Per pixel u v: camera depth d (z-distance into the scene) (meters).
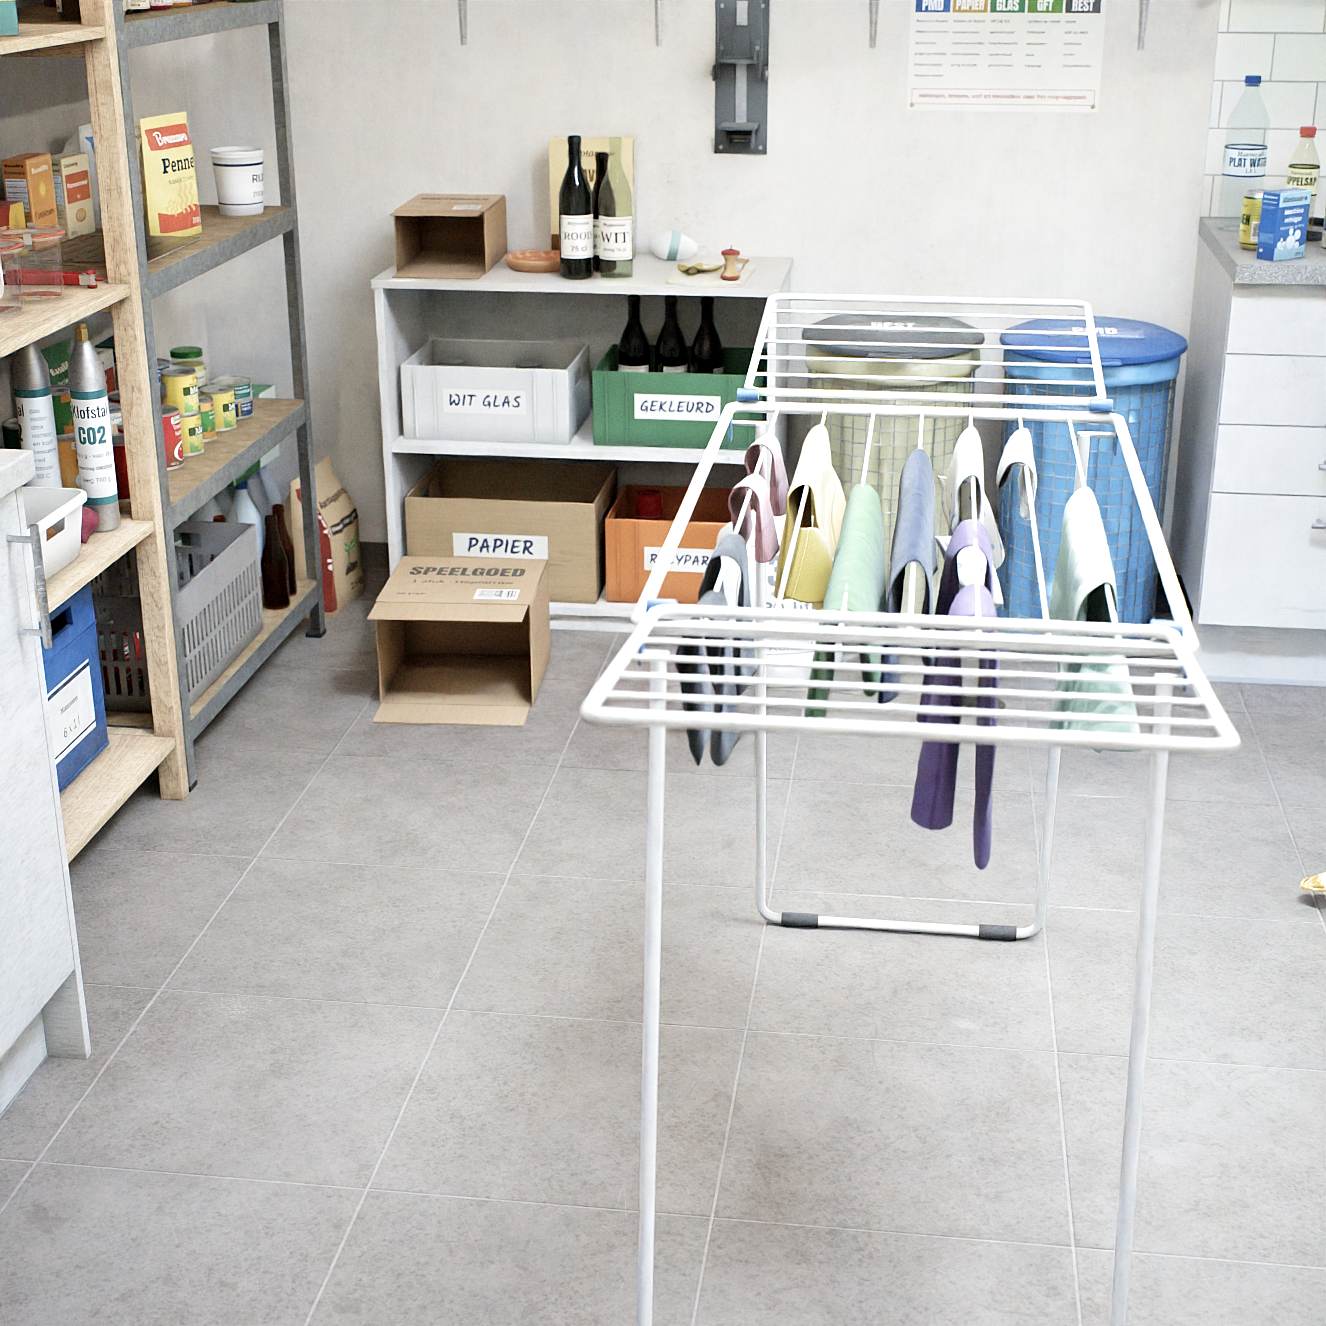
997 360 4.608
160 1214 2.552
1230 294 3.938
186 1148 2.687
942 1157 2.664
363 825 3.620
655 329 4.674
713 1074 2.853
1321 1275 2.435
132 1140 2.704
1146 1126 2.730
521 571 4.258
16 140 3.794
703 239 4.599
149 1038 2.946
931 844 3.543
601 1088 2.820
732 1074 2.853
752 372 2.875
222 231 3.899
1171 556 4.720
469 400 4.450
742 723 1.536
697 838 3.568
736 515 2.460
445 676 4.300
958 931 3.219
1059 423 4.224
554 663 4.383
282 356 4.839
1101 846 3.534
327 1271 2.446
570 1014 3.007
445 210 4.335
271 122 4.637
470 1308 2.381
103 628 3.722
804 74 4.437
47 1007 2.868
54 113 3.951
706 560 4.511
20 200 3.650
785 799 3.721
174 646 3.638
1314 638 4.214
